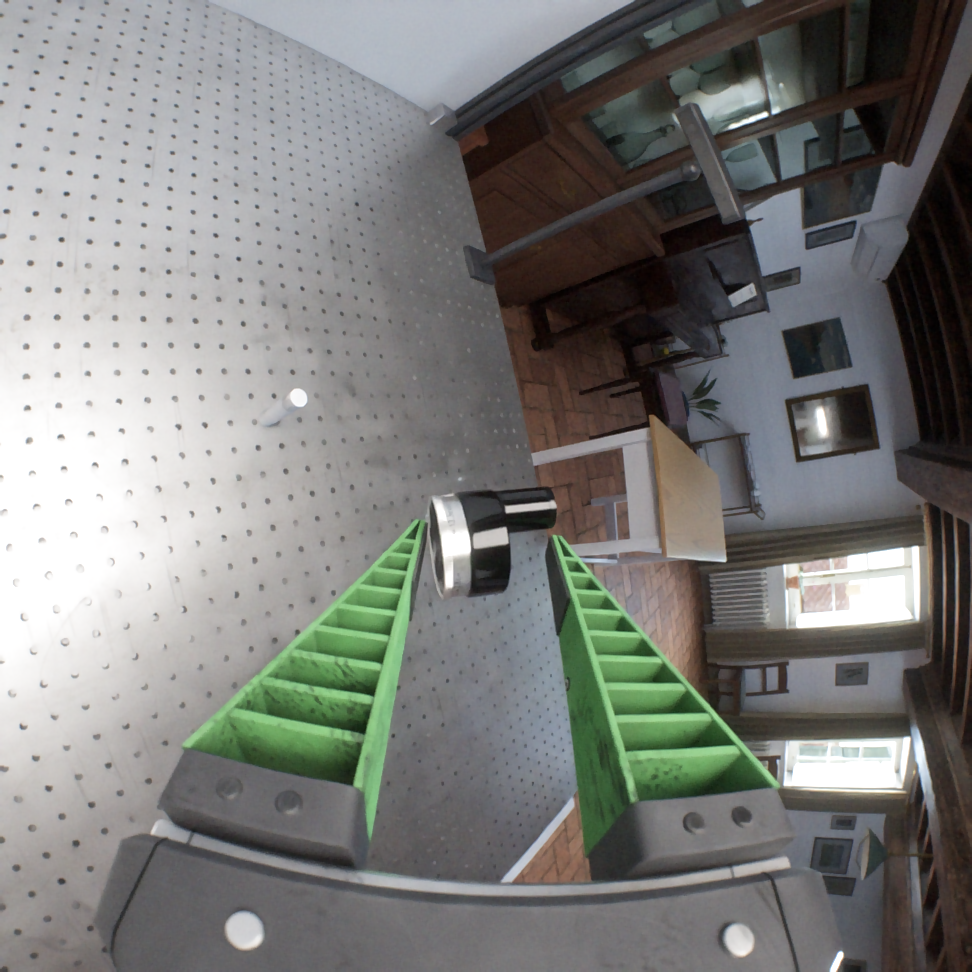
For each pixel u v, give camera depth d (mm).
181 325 345
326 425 461
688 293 2199
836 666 3690
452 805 514
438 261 639
